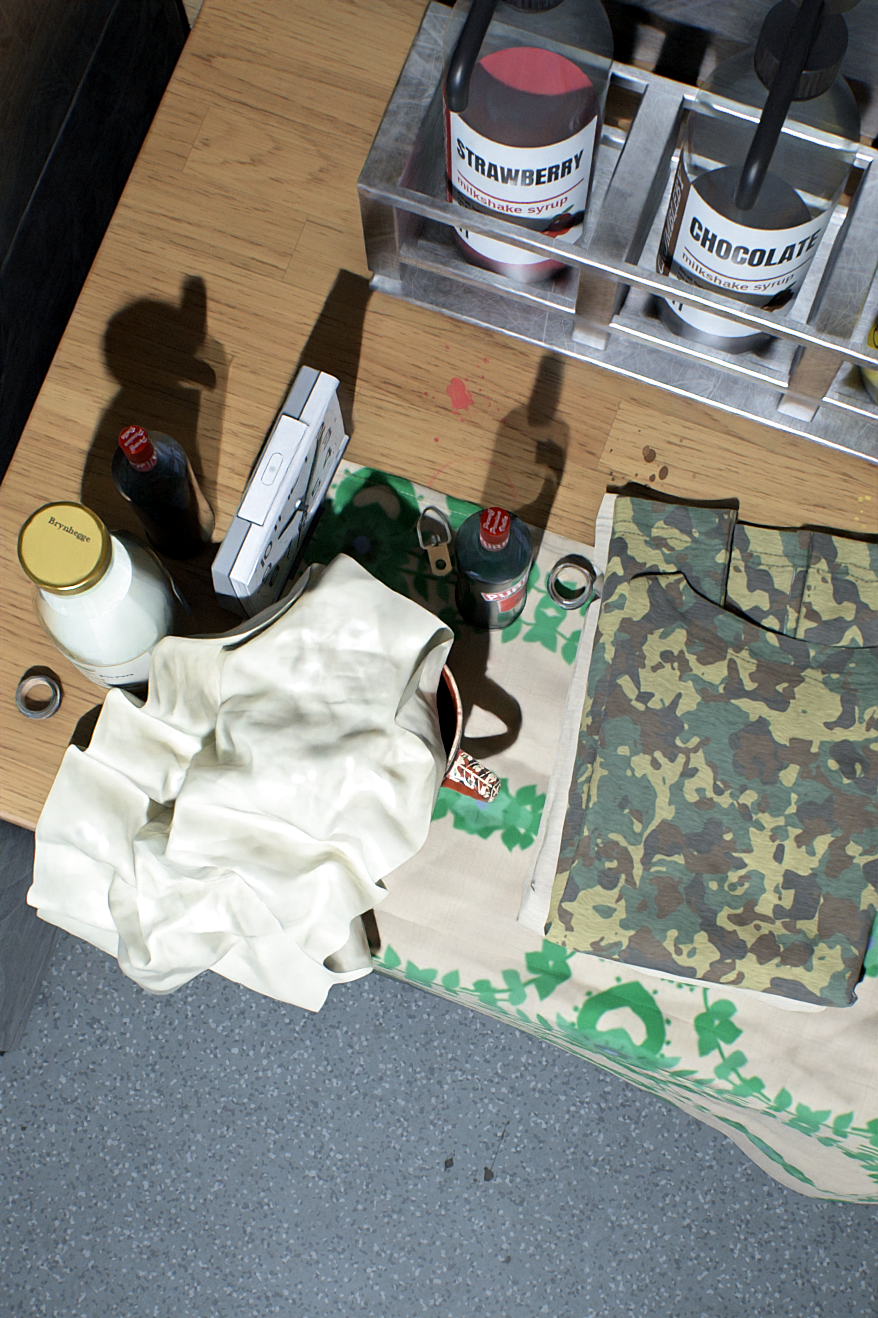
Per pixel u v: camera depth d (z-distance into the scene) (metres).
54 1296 1.893
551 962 1.036
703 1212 1.898
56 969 1.936
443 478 1.075
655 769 1.028
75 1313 1.891
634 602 1.040
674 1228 1.897
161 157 1.103
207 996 1.931
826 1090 1.025
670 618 1.043
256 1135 1.913
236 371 1.085
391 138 0.979
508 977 1.034
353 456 1.078
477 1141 1.910
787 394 1.042
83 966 1.937
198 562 1.070
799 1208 1.898
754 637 1.049
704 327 1.032
